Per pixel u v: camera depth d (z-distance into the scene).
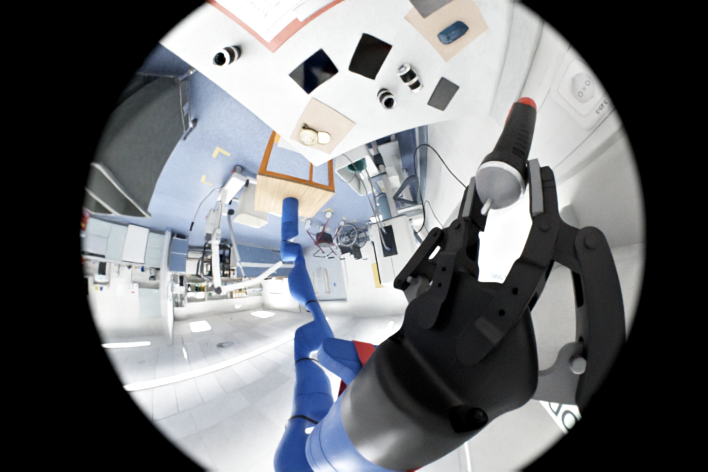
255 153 0.988
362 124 0.267
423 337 0.059
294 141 0.273
